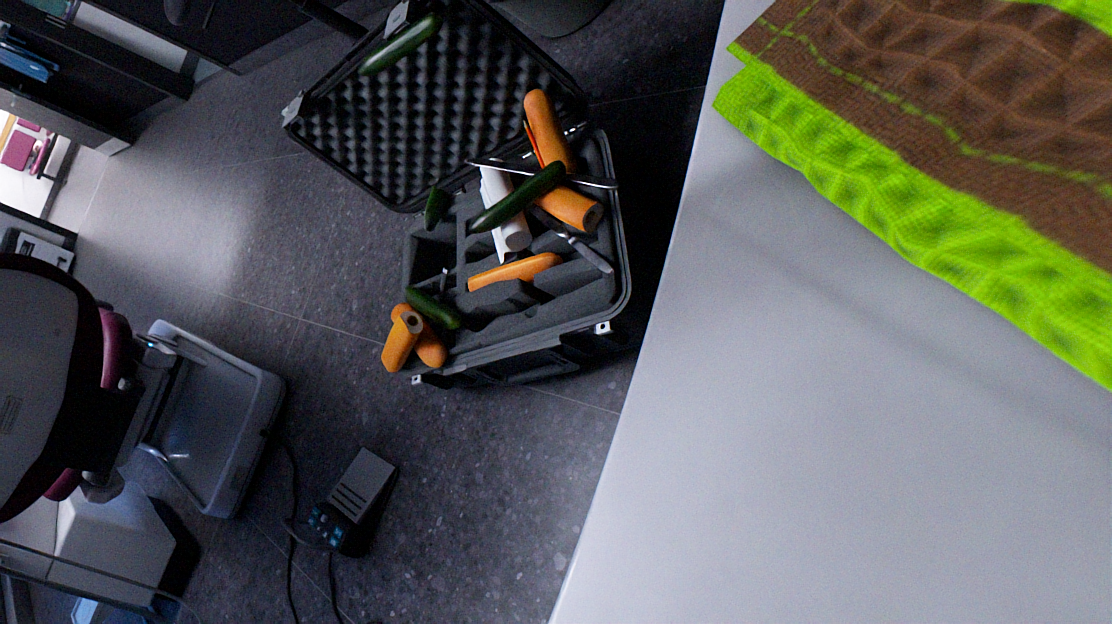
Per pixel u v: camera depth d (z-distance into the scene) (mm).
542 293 1101
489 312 1166
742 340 89
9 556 1839
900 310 75
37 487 1550
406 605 1193
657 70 1129
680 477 89
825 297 81
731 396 87
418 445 1361
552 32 1402
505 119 1178
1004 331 68
